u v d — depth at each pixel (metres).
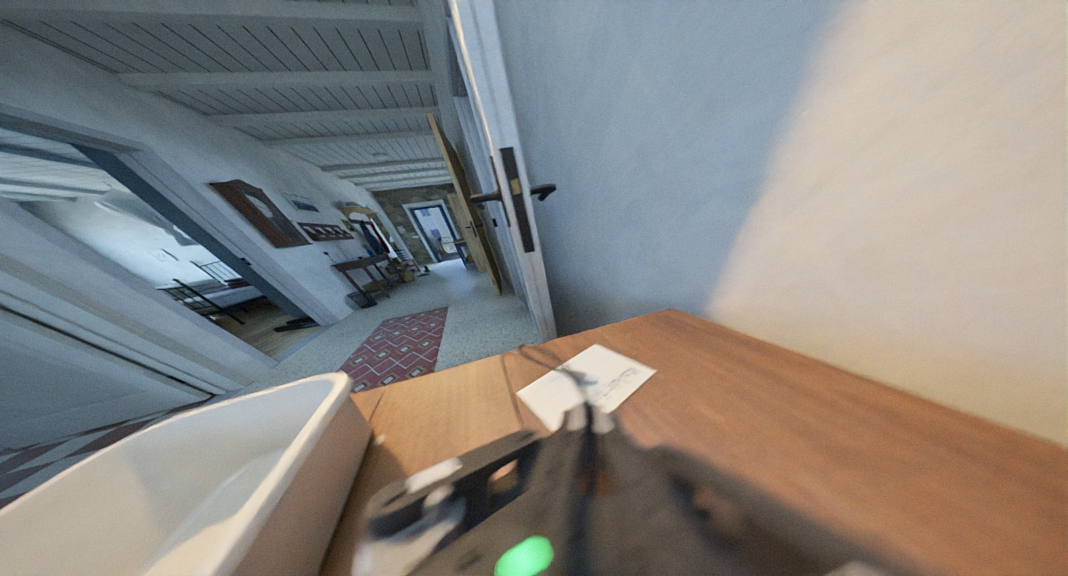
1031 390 0.123
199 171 1.632
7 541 0.097
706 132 0.217
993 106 0.106
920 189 0.130
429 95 2.052
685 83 0.217
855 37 0.130
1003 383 0.130
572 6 0.303
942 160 0.121
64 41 1.159
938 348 0.145
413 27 1.321
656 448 0.074
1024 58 0.097
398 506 0.052
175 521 0.135
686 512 0.063
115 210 2.796
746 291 0.240
